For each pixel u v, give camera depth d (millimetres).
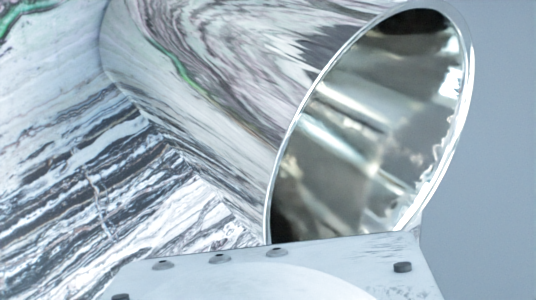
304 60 489
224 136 515
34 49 587
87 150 656
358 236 270
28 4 569
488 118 934
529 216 954
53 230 665
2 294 657
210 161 532
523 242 976
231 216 809
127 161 689
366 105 627
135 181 704
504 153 940
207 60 532
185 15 559
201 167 547
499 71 898
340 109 636
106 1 611
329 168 629
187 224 771
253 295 155
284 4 530
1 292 655
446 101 599
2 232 632
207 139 529
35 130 615
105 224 701
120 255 728
